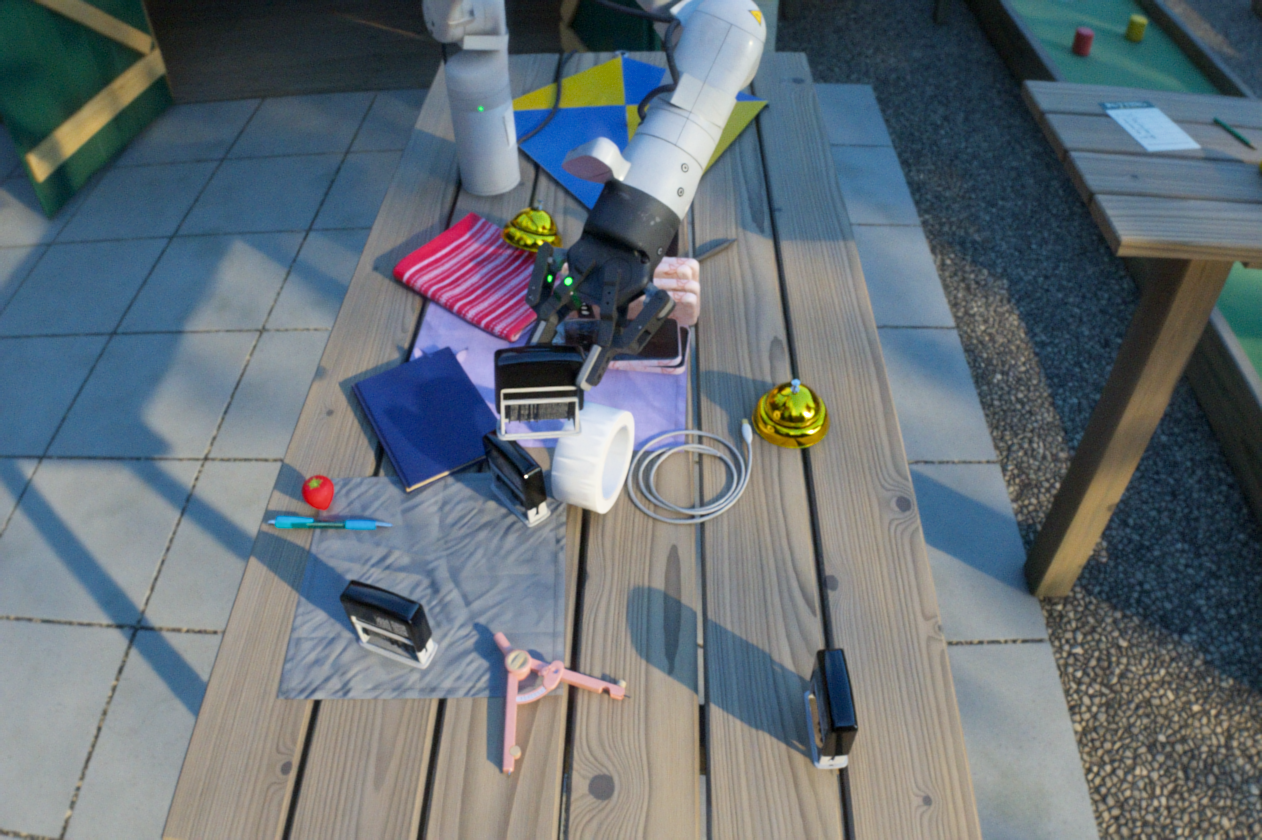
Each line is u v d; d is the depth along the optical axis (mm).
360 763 797
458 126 1345
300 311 2448
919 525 967
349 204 2806
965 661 1690
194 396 2232
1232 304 2229
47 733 1602
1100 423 1480
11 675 1687
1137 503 1934
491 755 803
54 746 1584
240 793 775
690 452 1045
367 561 949
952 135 3030
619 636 885
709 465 1031
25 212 2892
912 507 983
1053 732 1580
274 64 3567
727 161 1471
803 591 915
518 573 937
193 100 3386
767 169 1456
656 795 775
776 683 846
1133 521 1901
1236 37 3736
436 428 1062
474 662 867
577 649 880
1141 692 1624
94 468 2072
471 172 1394
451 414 1077
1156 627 1718
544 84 1677
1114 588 1787
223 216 2794
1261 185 1075
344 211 2780
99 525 1953
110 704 1650
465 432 1057
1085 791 1499
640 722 823
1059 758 1545
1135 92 1244
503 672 859
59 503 1998
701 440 1059
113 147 3070
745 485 1006
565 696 845
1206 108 1218
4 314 2502
